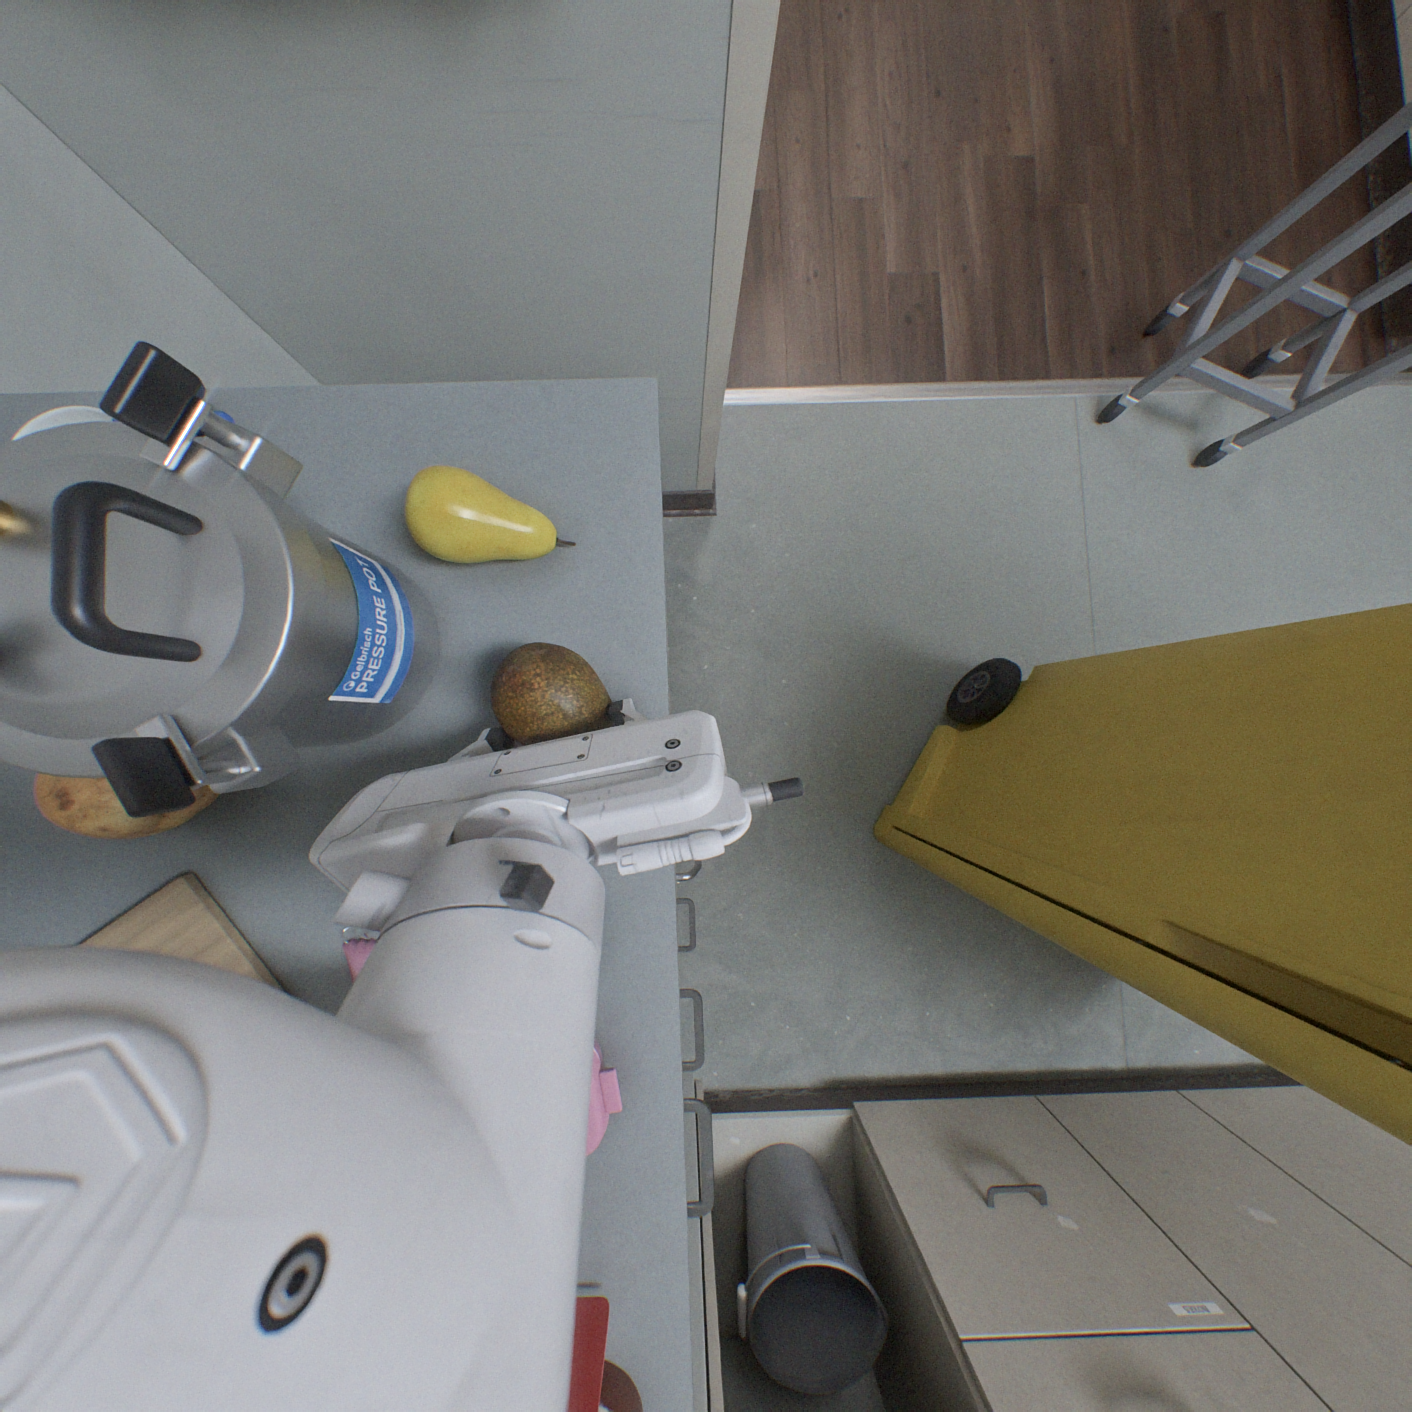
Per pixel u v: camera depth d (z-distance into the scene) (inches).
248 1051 2.69
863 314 48.58
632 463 13.04
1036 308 48.70
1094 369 48.42
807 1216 33.76
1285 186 49.45
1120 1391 23.20
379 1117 3.03
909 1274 30.28
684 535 47.37
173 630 7.11
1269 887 17.54
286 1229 2.38
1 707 7.20
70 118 16.09
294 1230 2.40
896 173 49.32
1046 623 47.12
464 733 12.68
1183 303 44.82
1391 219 28.50
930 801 41.49
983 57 49.97
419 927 4.94
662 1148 12.20
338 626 8.91
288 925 12.42
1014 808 32.08
